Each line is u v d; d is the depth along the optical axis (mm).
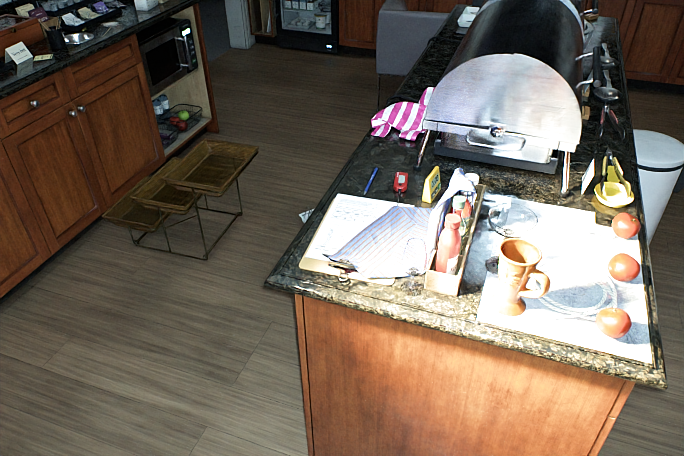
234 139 3672
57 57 2392
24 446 1895
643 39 3987
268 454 1863
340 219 1409
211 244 2777
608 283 1215
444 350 1218
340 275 1239
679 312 2370
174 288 2521
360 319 1257
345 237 1349
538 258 1072
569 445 1258
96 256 2710
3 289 2337
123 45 2716
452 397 1305
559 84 1322
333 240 1340
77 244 2787
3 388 2089
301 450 1873
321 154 3499
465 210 1258
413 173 1595
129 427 1950
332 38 4848
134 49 2795
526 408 1235
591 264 1256
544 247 1317
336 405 1503
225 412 1995
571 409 1186
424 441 1455
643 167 2271
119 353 2219
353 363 1364
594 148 1702
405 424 1440
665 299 2434
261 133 3737
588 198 1483
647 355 1054
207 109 3627
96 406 2021
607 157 1599
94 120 2644
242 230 2867
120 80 2746
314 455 1731
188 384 2095
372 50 4851
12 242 2340
